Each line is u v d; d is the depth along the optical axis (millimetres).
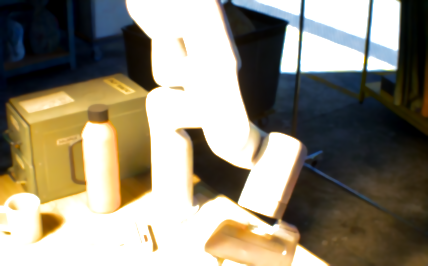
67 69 4947
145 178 1735
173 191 1534
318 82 4811
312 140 3969
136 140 1692
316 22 6192
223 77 1073
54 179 1599
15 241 1455
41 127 1524
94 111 1472
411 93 2614
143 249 1433
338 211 3269
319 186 3487
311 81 4824
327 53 5396
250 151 1063
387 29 6101
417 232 3094
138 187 1693
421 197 3386
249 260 1068
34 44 4823
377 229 3123
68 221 1545
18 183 1600
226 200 1645
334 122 4202
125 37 3628
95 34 4970
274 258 1096
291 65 5113
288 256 1112
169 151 1486
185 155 1504
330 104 4457
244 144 1038
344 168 3665
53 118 1532
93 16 4897
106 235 1459
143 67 3611
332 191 3442
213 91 1062
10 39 4609
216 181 3522
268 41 3734
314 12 6517
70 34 4829
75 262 1403
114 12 5006
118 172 1563
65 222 1541
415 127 4160
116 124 1638
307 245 3010
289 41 5647
